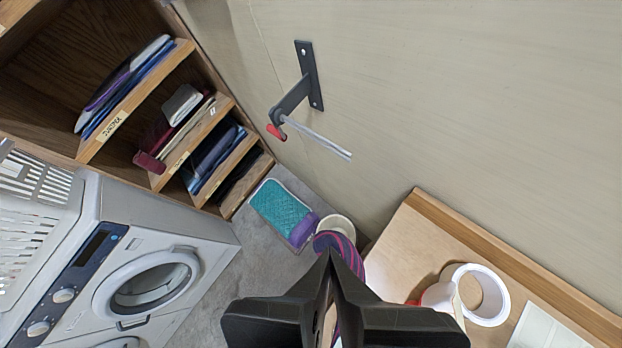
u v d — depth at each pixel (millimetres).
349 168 519
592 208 130
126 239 606
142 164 748
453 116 179
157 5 589
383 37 174
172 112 839
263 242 1319
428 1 125
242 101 879
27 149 665
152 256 714
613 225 124
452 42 133
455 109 172
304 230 1032
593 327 194
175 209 956
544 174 145
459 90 156
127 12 703
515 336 236
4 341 423
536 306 240
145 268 688
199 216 1145
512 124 140
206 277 1179
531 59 104
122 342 807
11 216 383
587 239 148
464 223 272
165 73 627
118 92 616
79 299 562
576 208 140
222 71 728
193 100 834
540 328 228
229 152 1183
